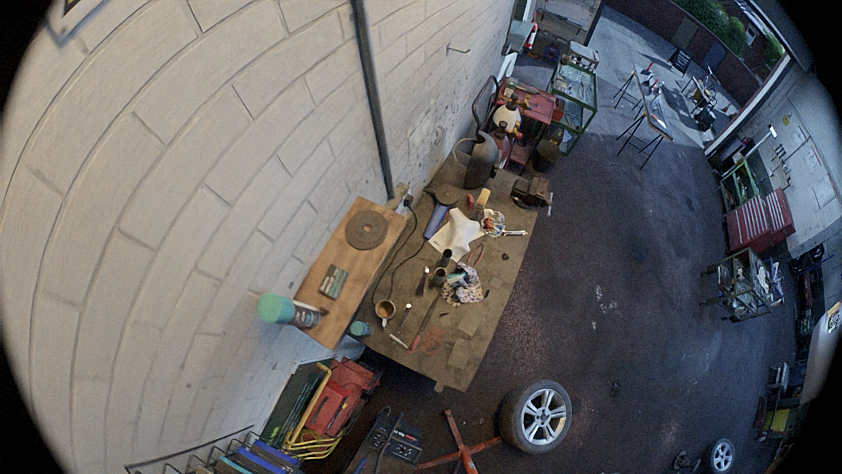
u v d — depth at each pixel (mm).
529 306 1993
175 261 252
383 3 393
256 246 416
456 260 1228
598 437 1452
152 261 214
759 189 1640
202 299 319
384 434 1128
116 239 155
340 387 1070
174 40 134
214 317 355
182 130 202
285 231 484
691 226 2289
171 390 261
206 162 255
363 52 438
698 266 2059
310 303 605
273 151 365
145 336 210
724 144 2369
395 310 1080
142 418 182
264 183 377
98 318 132
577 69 2159
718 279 1651
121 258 166
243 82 250
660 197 2456
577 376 1724
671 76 4180
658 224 2299
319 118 431
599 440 1437
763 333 1440
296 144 408
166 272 240
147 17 89
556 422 1425
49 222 62
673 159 2763
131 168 155
